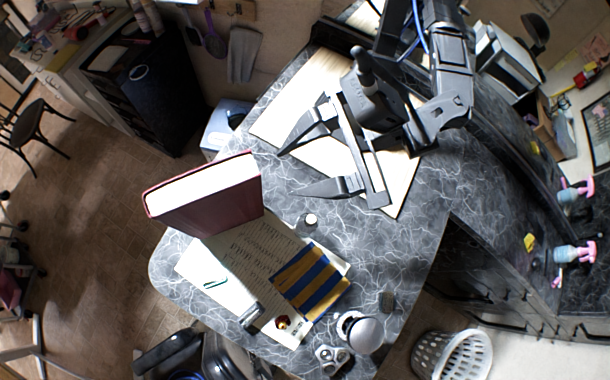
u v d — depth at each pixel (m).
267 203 0.508
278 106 0.541
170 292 0.473
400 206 0.503
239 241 0.493
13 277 1.203
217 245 0.491
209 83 1.237
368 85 0.127
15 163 1.544
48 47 0.642
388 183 0.511
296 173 0.521
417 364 1.198
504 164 0.543
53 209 1.462
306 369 0.448
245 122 0.543
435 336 1.201
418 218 0.507
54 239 1.420
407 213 0.509
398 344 1.333
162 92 0.989
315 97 0.549
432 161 0.535
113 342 1.306
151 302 1.366
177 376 0.838
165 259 0.485
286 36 0.699
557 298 0.463
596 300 0.270
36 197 1.479
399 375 1.292
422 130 0.193
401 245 0.496
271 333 0.461
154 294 1.375
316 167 0.514
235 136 0.536
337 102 0.242
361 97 0.145
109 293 1.366
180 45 0.876
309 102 0.545
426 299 1.385
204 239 0.493
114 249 1.419
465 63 0.166
